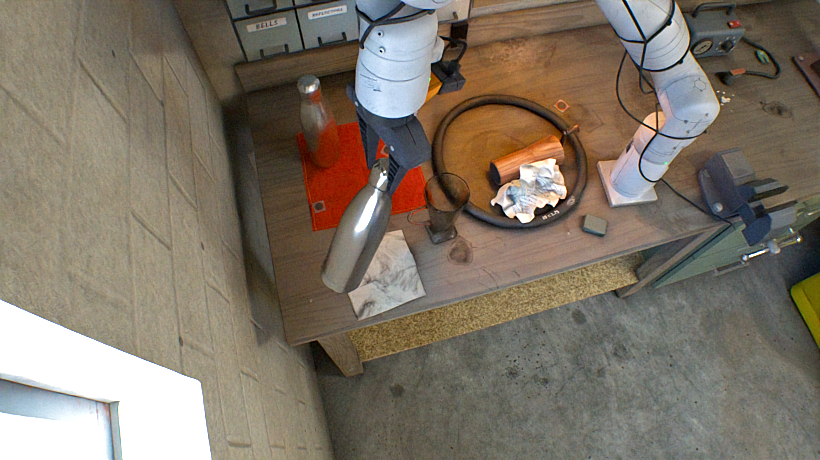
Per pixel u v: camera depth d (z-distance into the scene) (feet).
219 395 2.306
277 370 3.769
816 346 6.152
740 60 4.316
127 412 2.033
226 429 2.267
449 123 3.835
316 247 3.438
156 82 2.466
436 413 5.760
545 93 4.057
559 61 4.212
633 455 5.584
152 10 2.626
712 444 5.633
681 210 3.632
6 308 1.028
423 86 1.603
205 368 2.217
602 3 2.095
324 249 3.434
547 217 3.491
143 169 2.047
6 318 1.070
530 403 5.828
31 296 1.104
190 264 2.383
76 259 1.356
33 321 1.126
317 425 4.943
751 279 6.548
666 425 5.731
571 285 5.748
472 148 3.810
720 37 4.038
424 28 1.388
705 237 4.697
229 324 2.800
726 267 6.616
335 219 3.528
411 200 3.606
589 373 5.988
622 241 3.513
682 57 2.335
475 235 3.506
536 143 3.619
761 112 4.064
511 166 3.537
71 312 1.264
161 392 2.076
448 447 5.602
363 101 1.653
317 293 3.301
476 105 3.939
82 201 1.466
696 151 3.863
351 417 5.716
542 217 3.490
